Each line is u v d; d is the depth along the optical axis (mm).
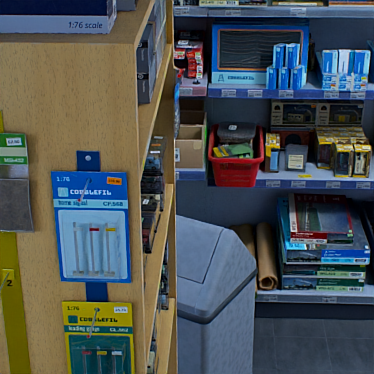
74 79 1104
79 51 1086
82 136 1140
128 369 1307
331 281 3508
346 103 3644
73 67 1096
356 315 3572
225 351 2716
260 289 3550
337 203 3691
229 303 2655
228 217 4017
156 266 1668
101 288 1246
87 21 1120
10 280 1247
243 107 3763
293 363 3306
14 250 1224
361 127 3672
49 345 1300
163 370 1900
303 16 3188
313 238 3456
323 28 3585
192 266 2577
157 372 1893
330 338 3460
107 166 1158
